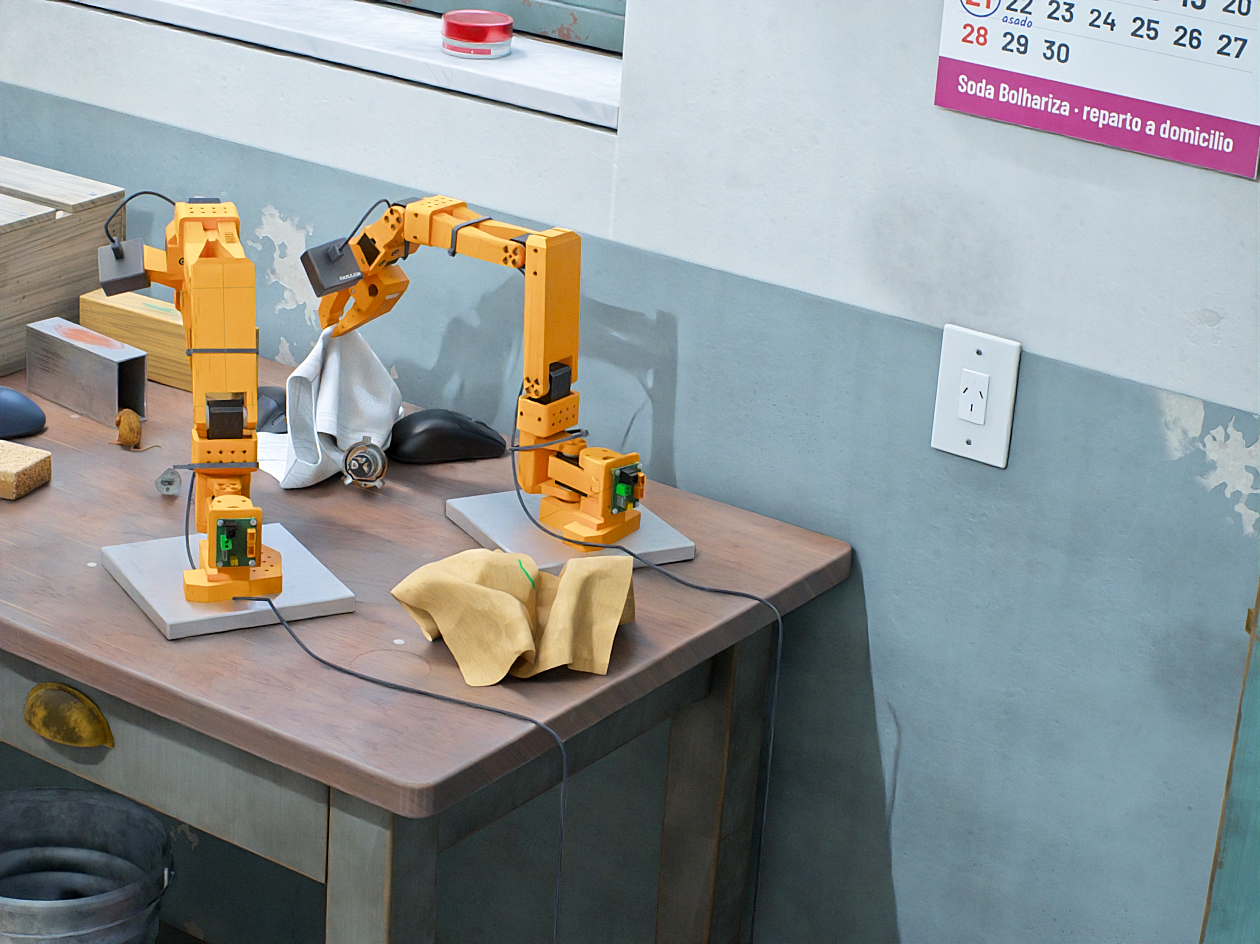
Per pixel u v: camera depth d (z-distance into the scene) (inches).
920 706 103.17
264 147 114.51
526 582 90.88
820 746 106.21
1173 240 92.79
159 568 94.83
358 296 103.46
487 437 108.01
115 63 118.09
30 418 106.74
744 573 99.63
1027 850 102.10
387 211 101.25
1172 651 96.64
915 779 104.12
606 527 99.35
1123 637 97.60
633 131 103.99
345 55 111.01
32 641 91.21
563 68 108.85
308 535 100.04
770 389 103.37
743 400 104.18
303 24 113.00
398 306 112.49
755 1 99.58
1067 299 95.60
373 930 88.01
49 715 92.94
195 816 91.48
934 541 101.02
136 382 109.19
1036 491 98.11
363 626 93.25
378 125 110.80
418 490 104.73
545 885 115.98
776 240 101.66
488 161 108.16
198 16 114.91
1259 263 91.25
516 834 116.17
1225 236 91.69
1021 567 99.23
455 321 111.01
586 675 90.98
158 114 117.41
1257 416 92.59
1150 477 95.43
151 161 118.22
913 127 97.28
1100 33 92.02
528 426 99.88
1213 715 96.35
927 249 98.21
